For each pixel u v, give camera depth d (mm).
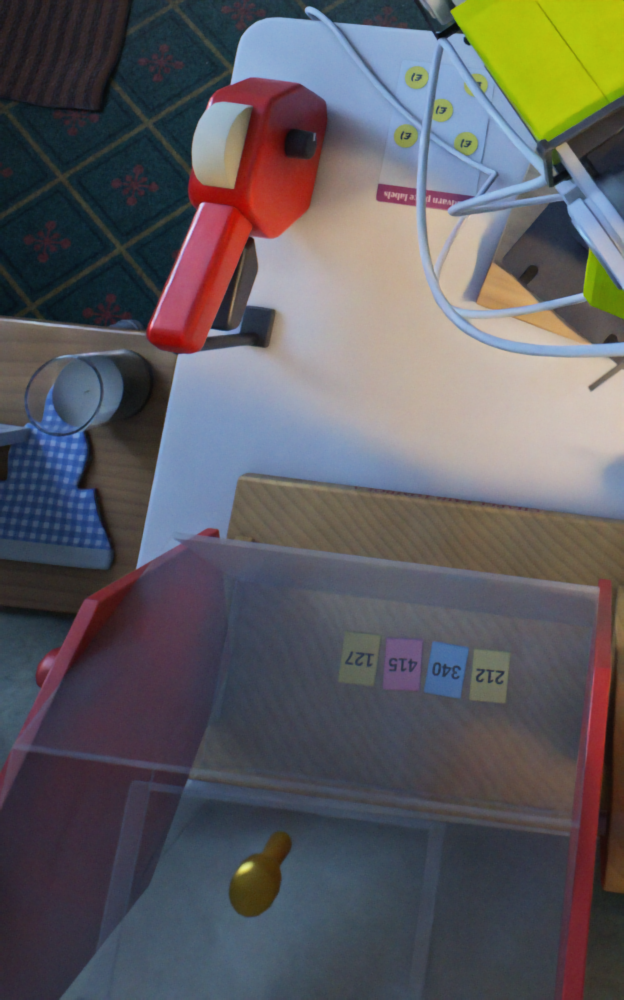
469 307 595
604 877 361
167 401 854
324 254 604
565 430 577
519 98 321
